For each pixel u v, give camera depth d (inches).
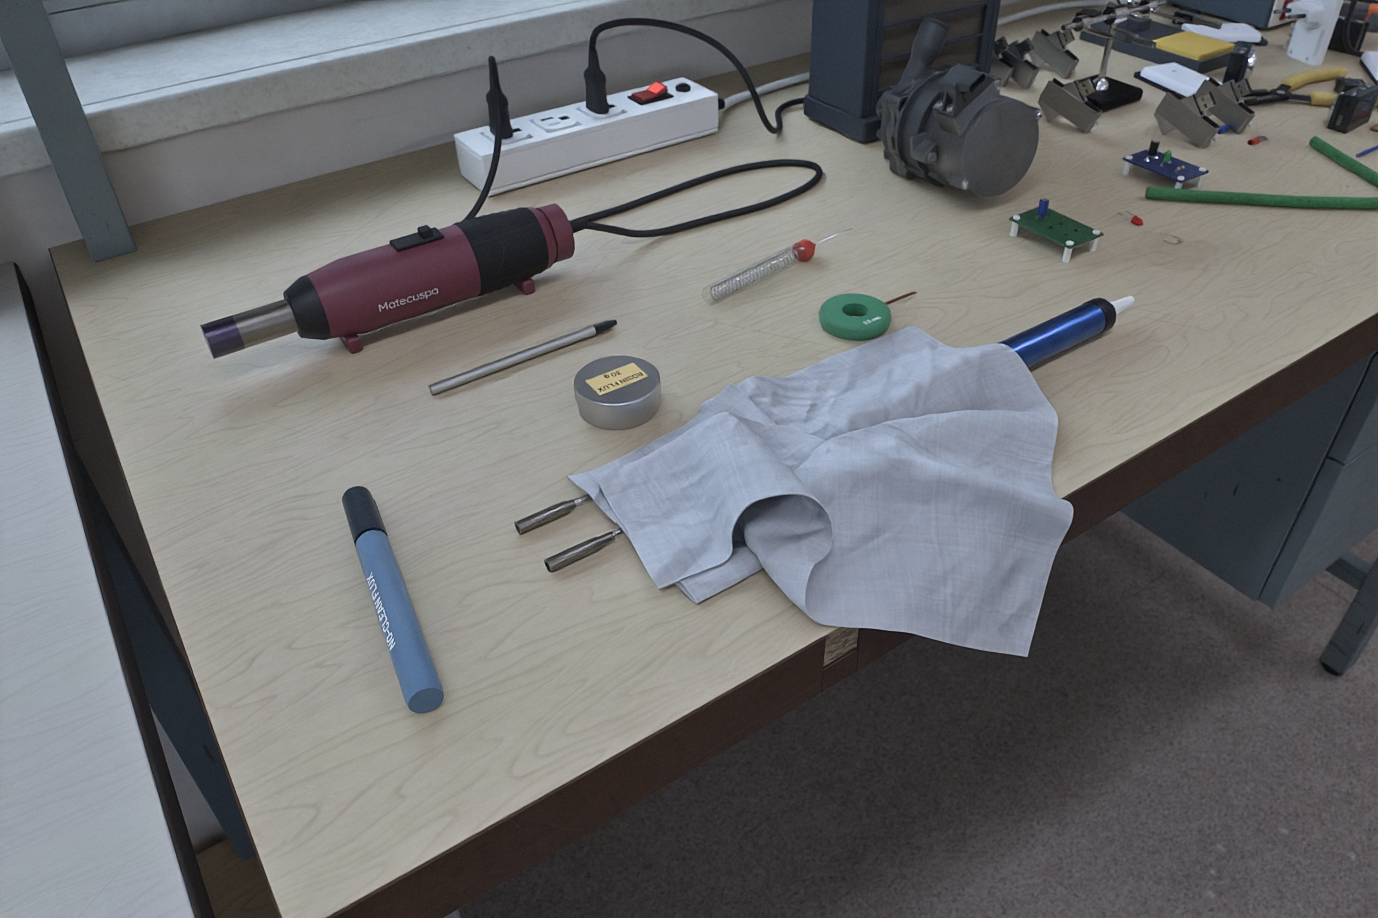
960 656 60.72
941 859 50.59
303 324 22.46
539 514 18.63
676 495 18.99
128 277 26.61
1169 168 29.55
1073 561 66.72
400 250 23.23
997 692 58.58
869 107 31.91
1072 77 37.24
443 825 14.00
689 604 17.16
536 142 29.75
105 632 16.87
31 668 16.27
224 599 17.43
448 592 17.47
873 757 55.36
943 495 18.16
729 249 27.05
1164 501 43.78
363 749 14.99
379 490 19.62
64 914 13.01
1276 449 38.27
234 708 15.61
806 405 21.32
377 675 16.08
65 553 18.39
